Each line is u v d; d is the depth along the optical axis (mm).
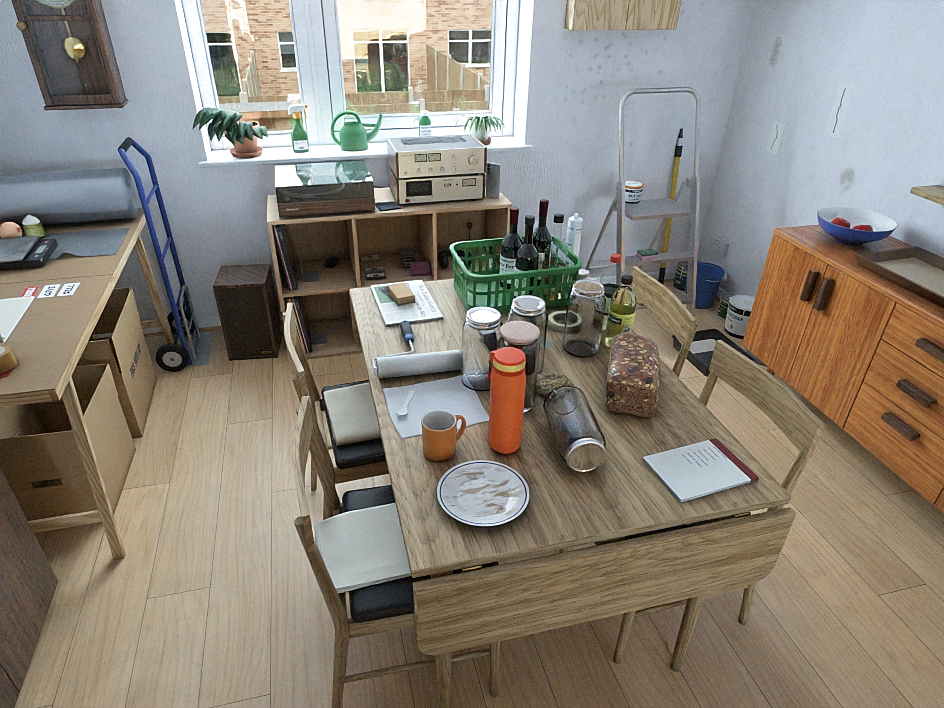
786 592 2072
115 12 2643
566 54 3183
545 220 3640
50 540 2214
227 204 3160
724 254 3744
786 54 3108
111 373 2417
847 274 2360
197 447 2640
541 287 2065
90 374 2409
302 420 1521
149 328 3381
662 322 3603
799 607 2025
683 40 3291
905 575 2136
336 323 3506
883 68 2609
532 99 3259
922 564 2177
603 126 3430
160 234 3156
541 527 1307
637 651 1889
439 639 1303
